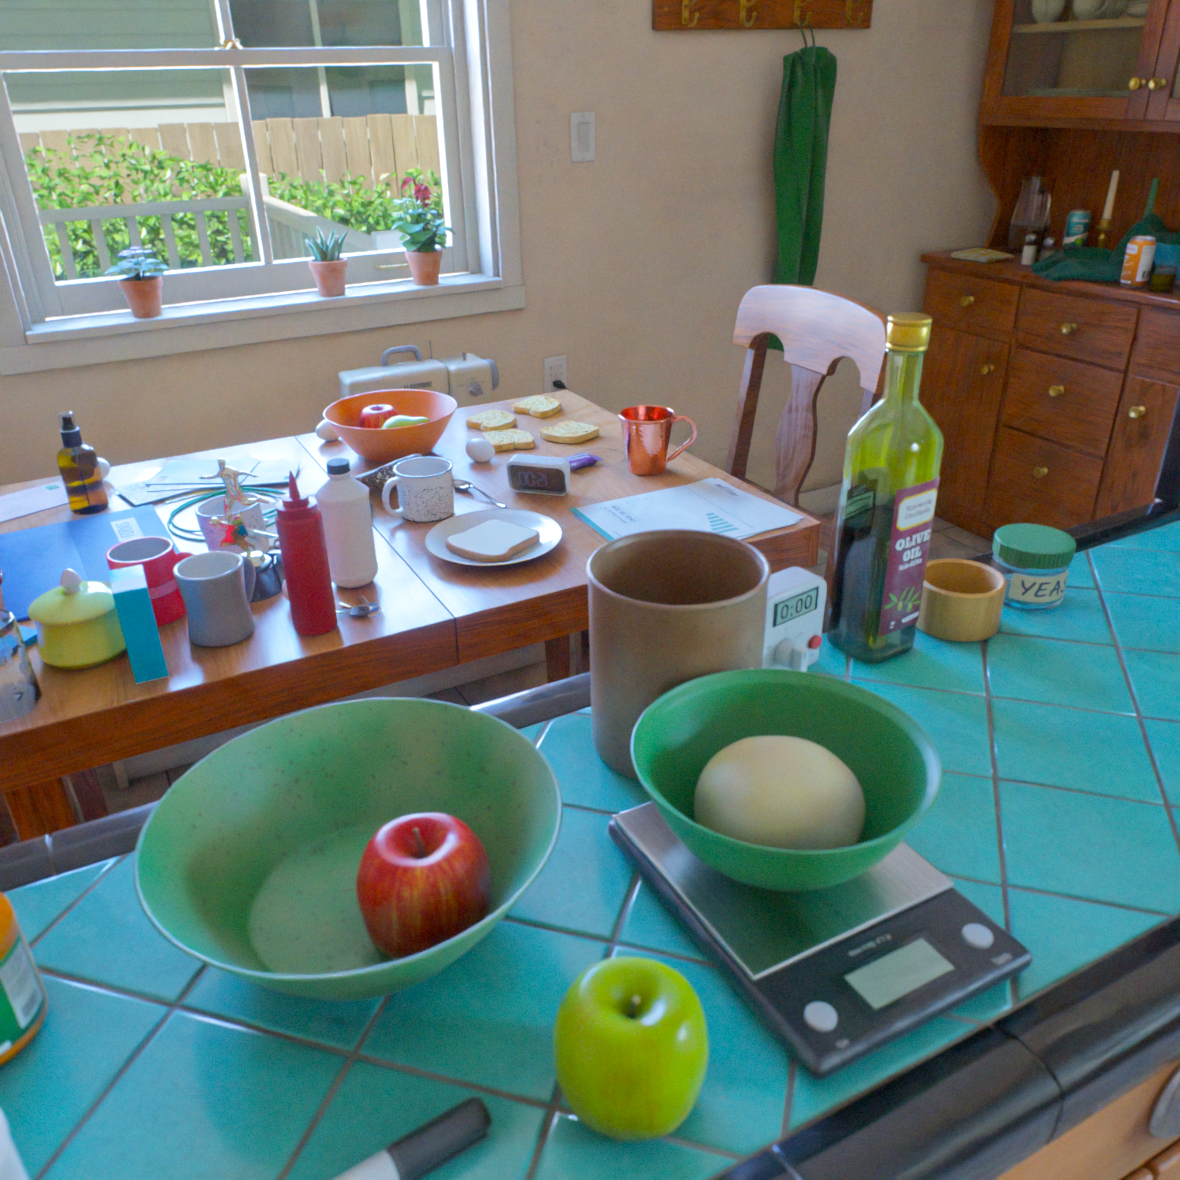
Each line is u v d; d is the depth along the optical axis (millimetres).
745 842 575
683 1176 469
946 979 543
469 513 1554
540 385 2773
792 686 670
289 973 564
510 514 1554
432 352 2589
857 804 592
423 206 2458
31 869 657
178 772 2254
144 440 2346
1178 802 696
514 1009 555
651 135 2634
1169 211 2866
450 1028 544
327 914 603
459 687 2540
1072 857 650
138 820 694
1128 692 819
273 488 1721
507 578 1396
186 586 1204
